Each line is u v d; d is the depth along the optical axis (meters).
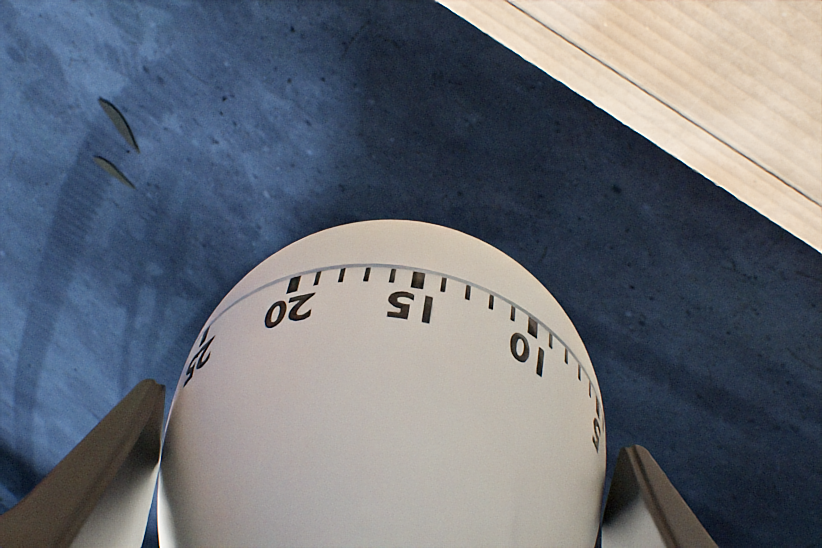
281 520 0.097
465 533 0.097
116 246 2.515
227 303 0.123
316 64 1.672
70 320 3.017
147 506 0.117
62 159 2.330
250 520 0.099
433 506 0.097
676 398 1.840
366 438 0.099
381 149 1.746
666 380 1.817
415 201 1.803
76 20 1.915
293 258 0.121
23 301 3.094
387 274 0.114
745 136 0.420
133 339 2.886
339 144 1.793
